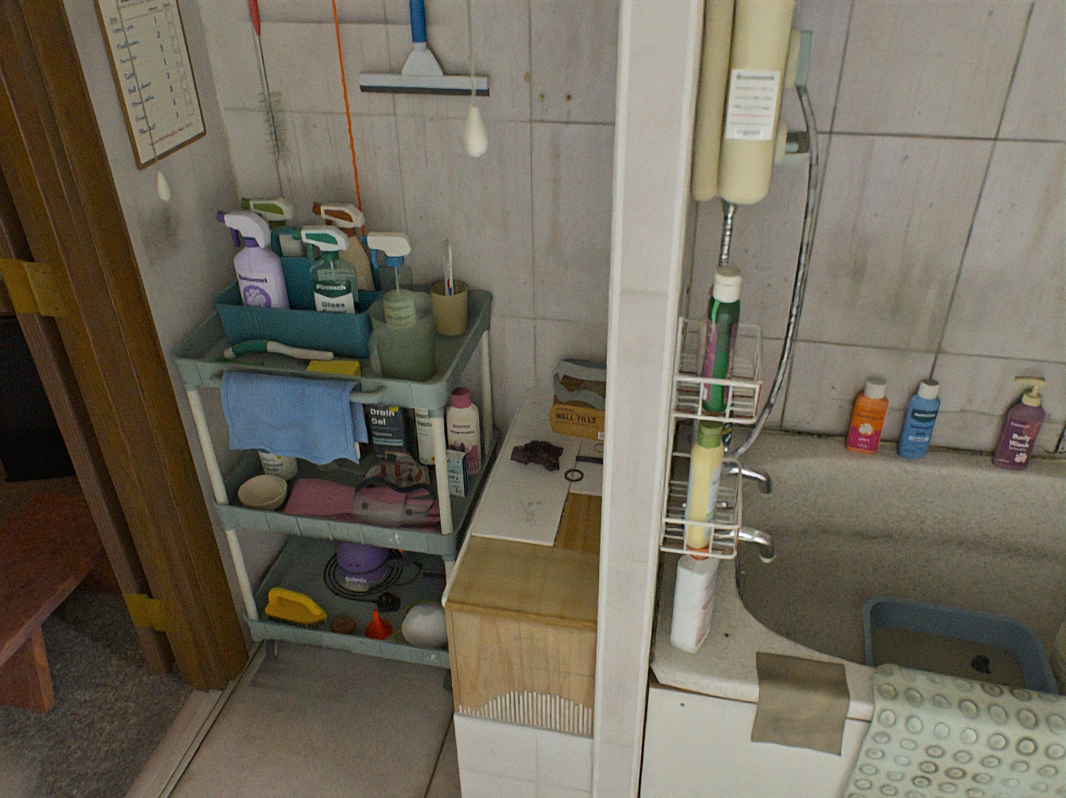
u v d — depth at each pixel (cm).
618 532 120.3
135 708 195.1
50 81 128.5
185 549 177.6
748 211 163.4
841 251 163.7
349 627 199.7
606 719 142.4
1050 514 175.6
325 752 184.8
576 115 160.6
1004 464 174.6
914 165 152.8
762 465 178.1
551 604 140.8
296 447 158.2
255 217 162.4
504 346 190.9
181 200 164.8
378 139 171.3
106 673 203.5
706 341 106.3
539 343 188.6
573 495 164.3
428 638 196.6
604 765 149.1
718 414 109.3
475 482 193.0
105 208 141.7
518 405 198.6
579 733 152.2
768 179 99.6
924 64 144.0
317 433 153.9
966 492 177.2
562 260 176.9
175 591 181.1
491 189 171.9
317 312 164.6
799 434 186.1
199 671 194.3
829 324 172.1
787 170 157.8
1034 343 165.4
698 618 132.5
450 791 176.6
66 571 198.2
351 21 160.1
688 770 146.9
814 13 143.4
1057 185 149.6
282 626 195.8
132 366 155.2
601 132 161.3
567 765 156.7
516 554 150.9
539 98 160.3
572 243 174.4
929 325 167.9
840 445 183.2
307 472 197.2
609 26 151.1
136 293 151.6
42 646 190.0
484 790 166.5
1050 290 159.4
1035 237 155.0
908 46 143.1
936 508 180.3
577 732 152.5
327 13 160.2
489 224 176.0
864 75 146.8
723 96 95.4
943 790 131.7
